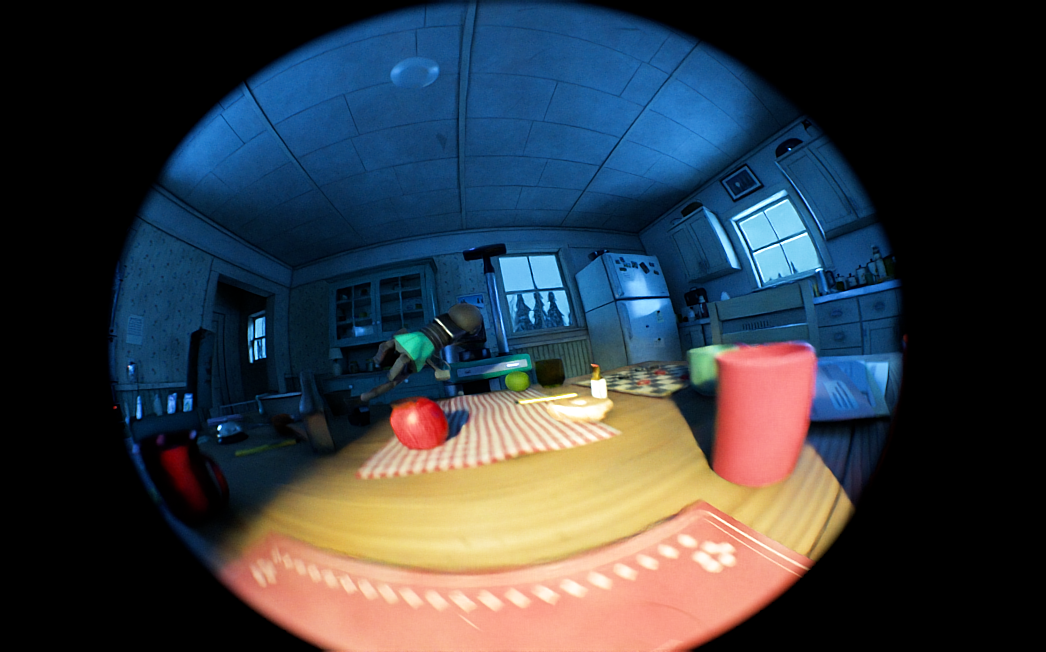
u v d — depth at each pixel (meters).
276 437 0.252
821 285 0.452
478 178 1.496
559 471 0.168
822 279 0.429
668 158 1.084
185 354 0.474
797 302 0.264
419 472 0.188
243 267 1.129
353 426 0.367
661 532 0.062
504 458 0.212
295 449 0.215
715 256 1.441
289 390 1.819
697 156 0.928
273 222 1.101
